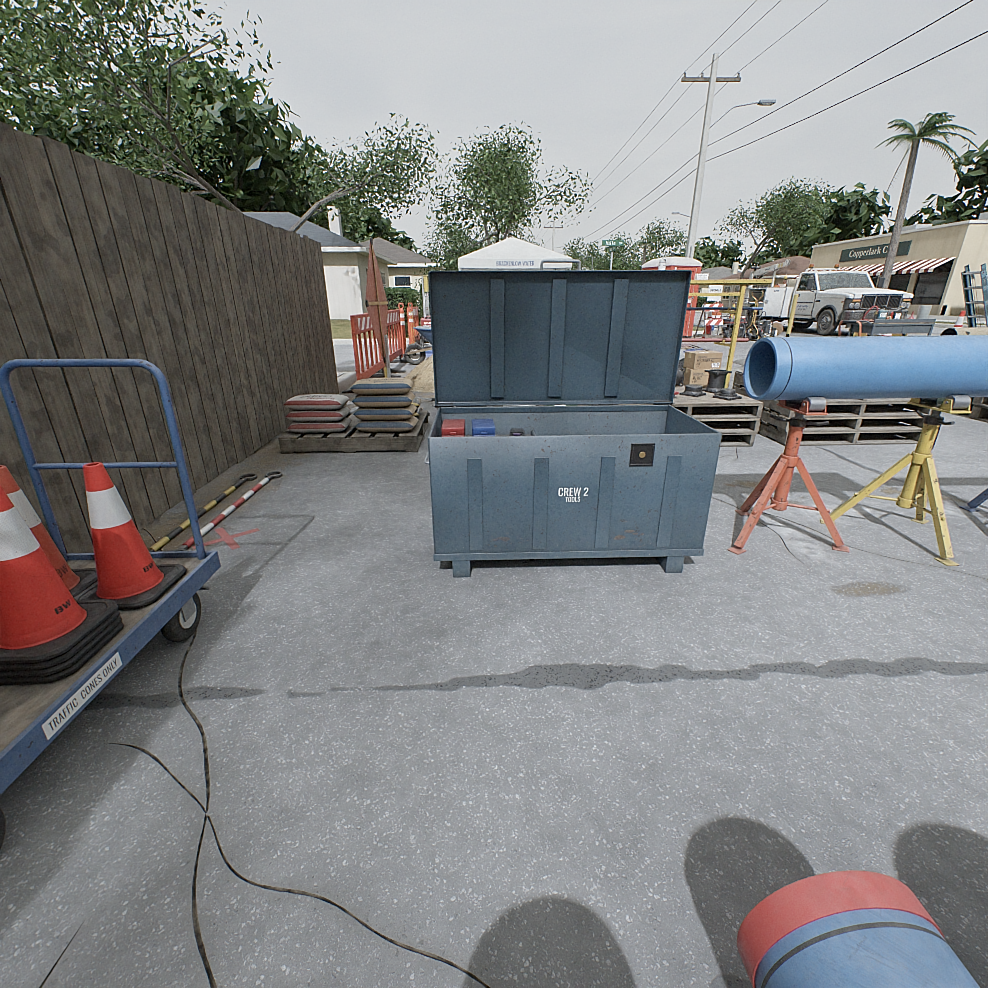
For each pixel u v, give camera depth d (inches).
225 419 138.05
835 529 96.73
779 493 98.85
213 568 75.14
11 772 42.98
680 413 95.69
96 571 70.65
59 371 84.07
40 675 50.67
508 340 97.44
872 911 27.74
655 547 87.32
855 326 321.60
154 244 109.33
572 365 99.86
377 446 159.73
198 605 74.47
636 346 98.82
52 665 50.81
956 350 85.97
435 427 88.15
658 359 100.02
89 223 91.28
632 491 83.17
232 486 128.09
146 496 105.07
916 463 97.41
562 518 84.56
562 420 102.23
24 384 77.65
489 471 80.91
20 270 77.44
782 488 98.23
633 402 102.07
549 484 82.15
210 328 131.26
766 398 89.59
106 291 94.99
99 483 61.36
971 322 408.33
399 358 389.11
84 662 53.64
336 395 163.77
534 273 92.75
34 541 51.70
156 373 66.21
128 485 99.80
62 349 84.77
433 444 78.87
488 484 81.75
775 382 85.93
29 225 79.18
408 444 159.86
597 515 84.42
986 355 85.95
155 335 108.97
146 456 105.28
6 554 49.50
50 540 65.10
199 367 125.75
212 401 131.53
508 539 85.67
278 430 174.16
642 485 82.83
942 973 25.45
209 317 130.89
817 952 27.12
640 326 97.30
